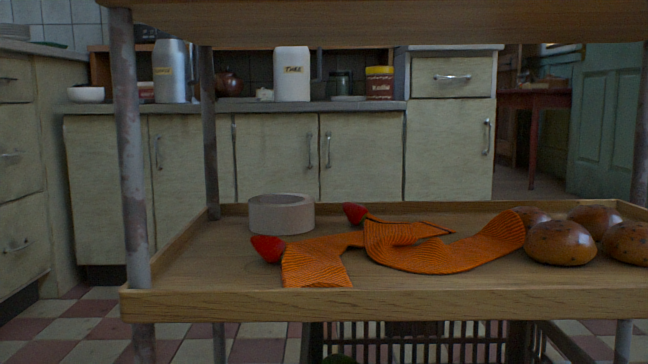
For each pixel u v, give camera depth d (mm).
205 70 850
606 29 690
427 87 1724
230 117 1744
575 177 3489
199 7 487
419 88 1725
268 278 610
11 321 1631
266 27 633
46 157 1737
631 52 2816
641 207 856
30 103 1675
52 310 1713
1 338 1516
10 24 1564
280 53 1702
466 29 673
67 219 1876
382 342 900
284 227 794
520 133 5158
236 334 1543
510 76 4716
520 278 601
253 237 655
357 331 1536
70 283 1894
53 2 2226
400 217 907
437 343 900
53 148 1783
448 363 908
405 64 1731
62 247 1838
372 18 568
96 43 2256
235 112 1761
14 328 1581
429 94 1728
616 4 496
